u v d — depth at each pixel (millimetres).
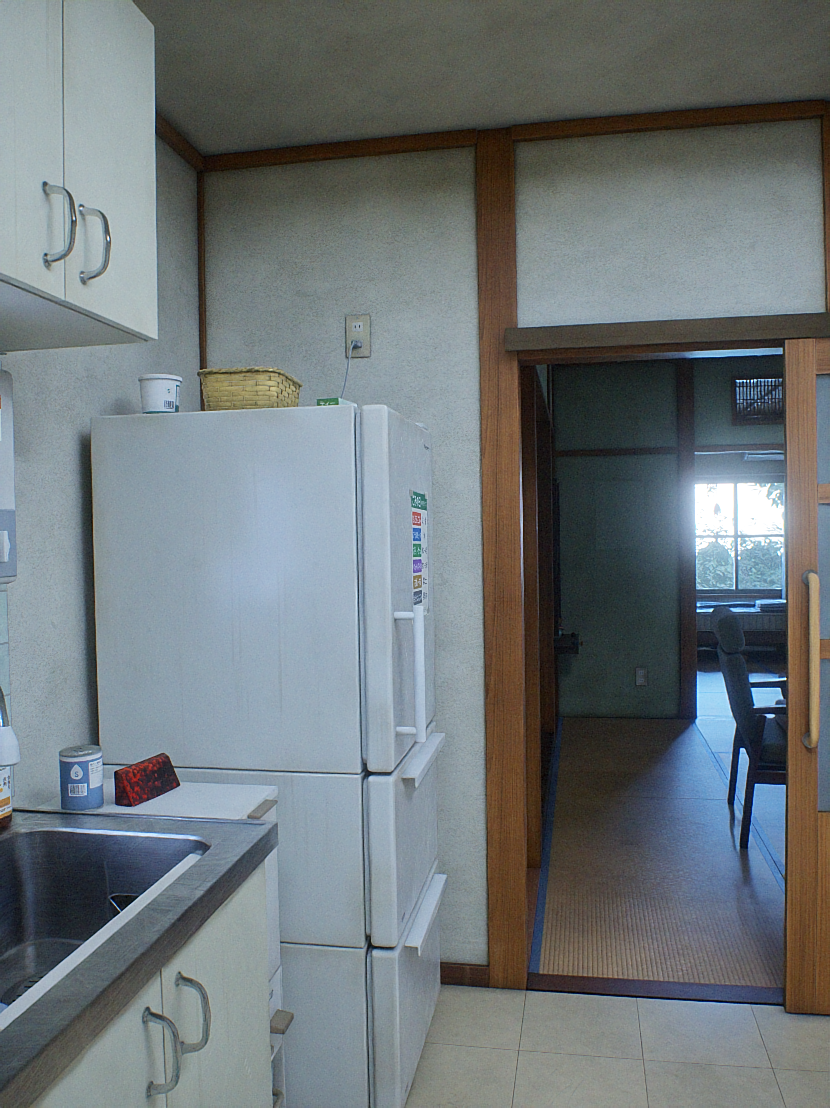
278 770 2037
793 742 2495
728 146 2543
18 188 1262
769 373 6267
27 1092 899
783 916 3162
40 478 1984
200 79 2317
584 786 4827
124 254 1566
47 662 2000
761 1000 2601
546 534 5587
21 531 1913
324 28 2089
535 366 3815
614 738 5893
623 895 3389
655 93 2437
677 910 3242
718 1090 2184
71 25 1395
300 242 2782
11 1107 872
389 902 1996
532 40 2158
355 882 2009
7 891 1613
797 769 2494
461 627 2723
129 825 1671
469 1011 2589
